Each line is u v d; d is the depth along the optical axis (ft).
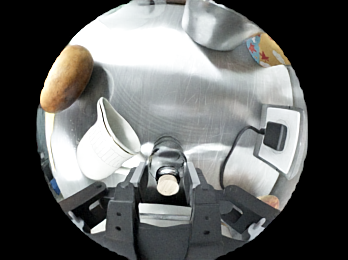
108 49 0.485
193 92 0.556
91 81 0.517
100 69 0.508
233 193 0.195
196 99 0.563
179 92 0.554
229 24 0.227
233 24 0.214
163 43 0.499
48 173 2.892
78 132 0.564
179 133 0.589
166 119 0.574
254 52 0.457
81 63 0.305
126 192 0.202
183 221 0.426
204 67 0.534
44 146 3.121
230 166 0.637
